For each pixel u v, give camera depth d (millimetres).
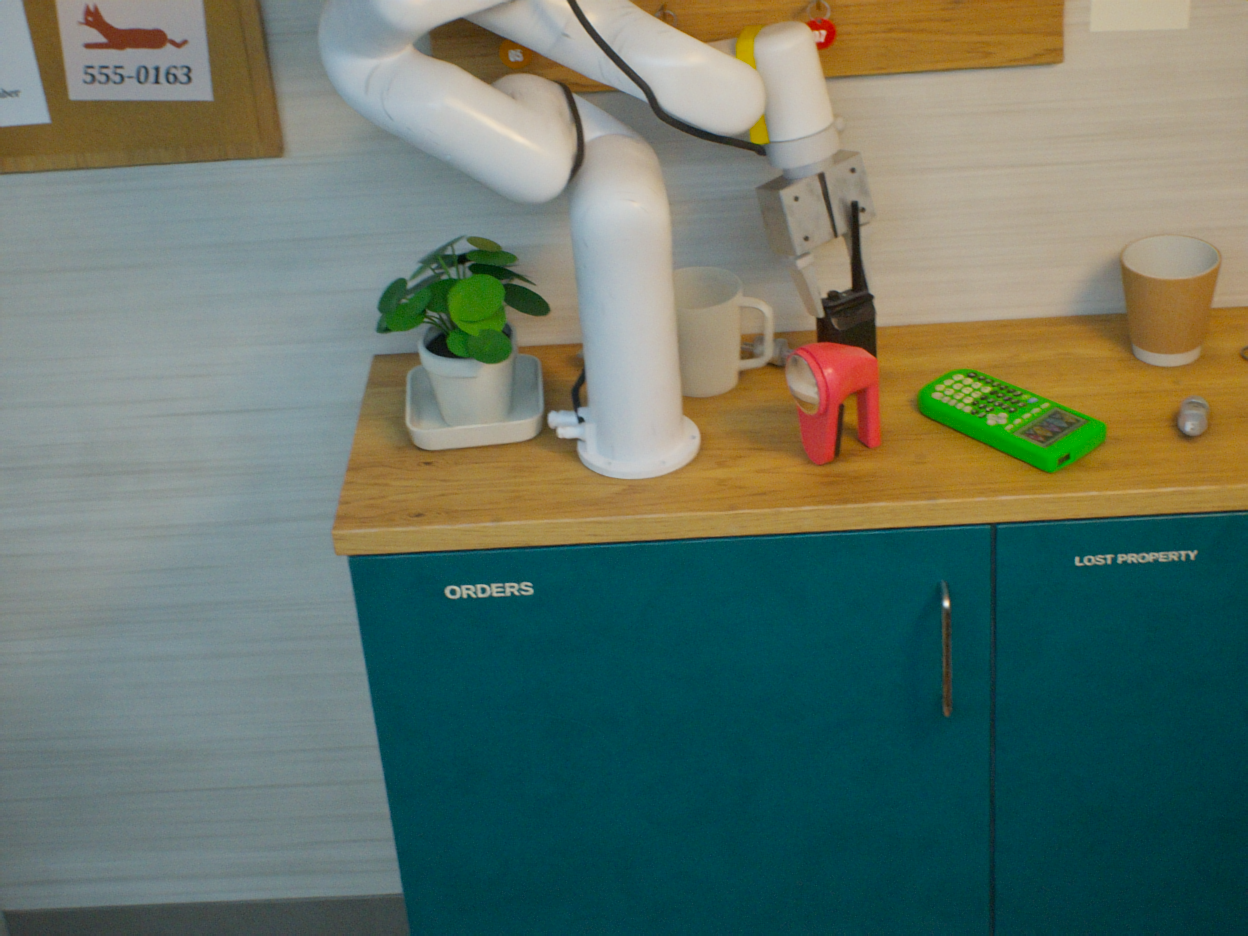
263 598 2850
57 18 2450
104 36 2458
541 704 2474
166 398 2709
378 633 2431
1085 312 2626
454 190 2566
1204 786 2511
